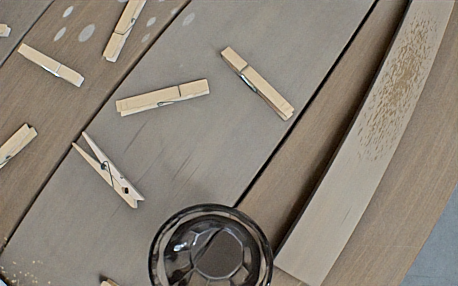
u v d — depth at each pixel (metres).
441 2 0.338
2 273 0.320
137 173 0.337
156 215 0.328
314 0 0.366
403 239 0.313
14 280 0.319
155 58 0.359
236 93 0.348
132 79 0.356
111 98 0.353
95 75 0.358
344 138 0.319
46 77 0.361
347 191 0.303
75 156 0.342
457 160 0.325
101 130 0.347
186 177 0.334
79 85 0.355
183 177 0.334
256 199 0.327
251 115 0.343
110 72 0.358
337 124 0.338
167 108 0.348
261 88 0.334
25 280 0.319
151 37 0.364
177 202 0.330
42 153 0.344
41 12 0.380
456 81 0.342
